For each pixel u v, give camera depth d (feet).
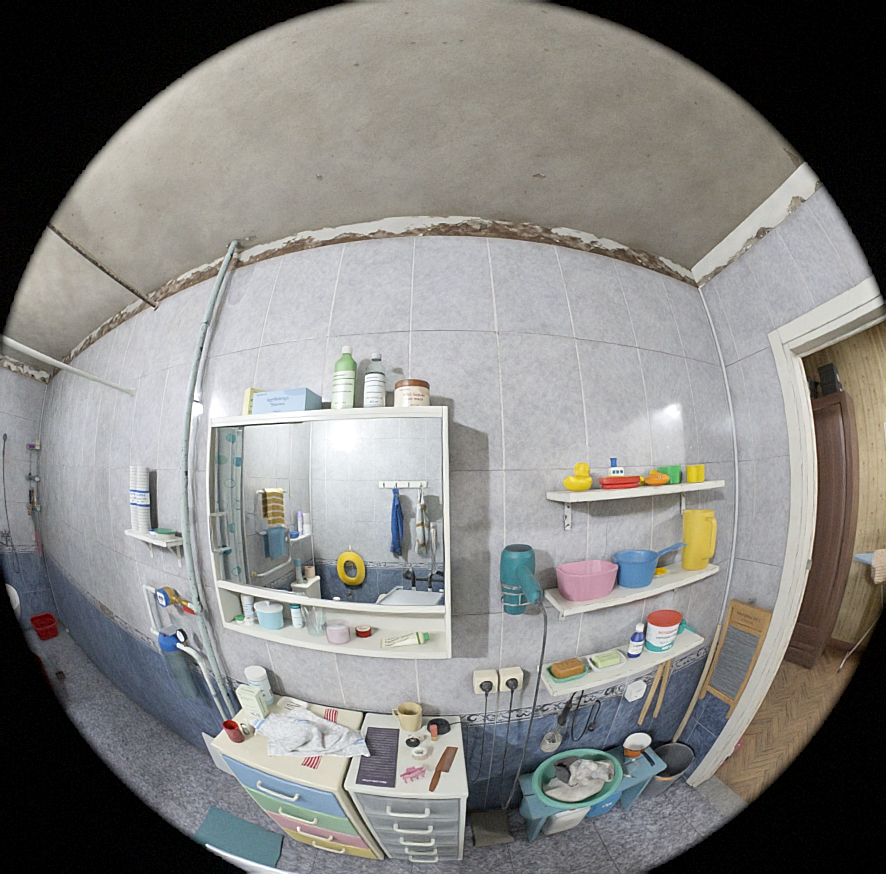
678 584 2.194
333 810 1.144
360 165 2.089
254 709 1.898
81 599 2.229
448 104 1.357
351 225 3.012
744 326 2.397
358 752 1.732
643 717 2.389
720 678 2.151
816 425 3.122
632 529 2.770
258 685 2.179
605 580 2.248
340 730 2.032
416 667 2.590
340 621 2.590
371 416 2.295
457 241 2.997
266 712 2.004
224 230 2.461
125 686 2.094
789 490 1.854
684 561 2.469
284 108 1.016
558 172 2.151
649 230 2.701
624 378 2.909
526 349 2.894
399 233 3.016
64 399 2.615
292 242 2.981
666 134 1.051
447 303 2.914
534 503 2.768
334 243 2.995
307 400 2.404
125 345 2.780
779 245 1.193
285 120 1.181
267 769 1.190
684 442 2.875
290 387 2.792
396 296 2.905
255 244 2.967
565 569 2.618
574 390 2.872
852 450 1.792
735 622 2.307
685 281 3.140
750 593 2.244
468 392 2.836
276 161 1.702
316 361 2.823
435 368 2.847
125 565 2.484
